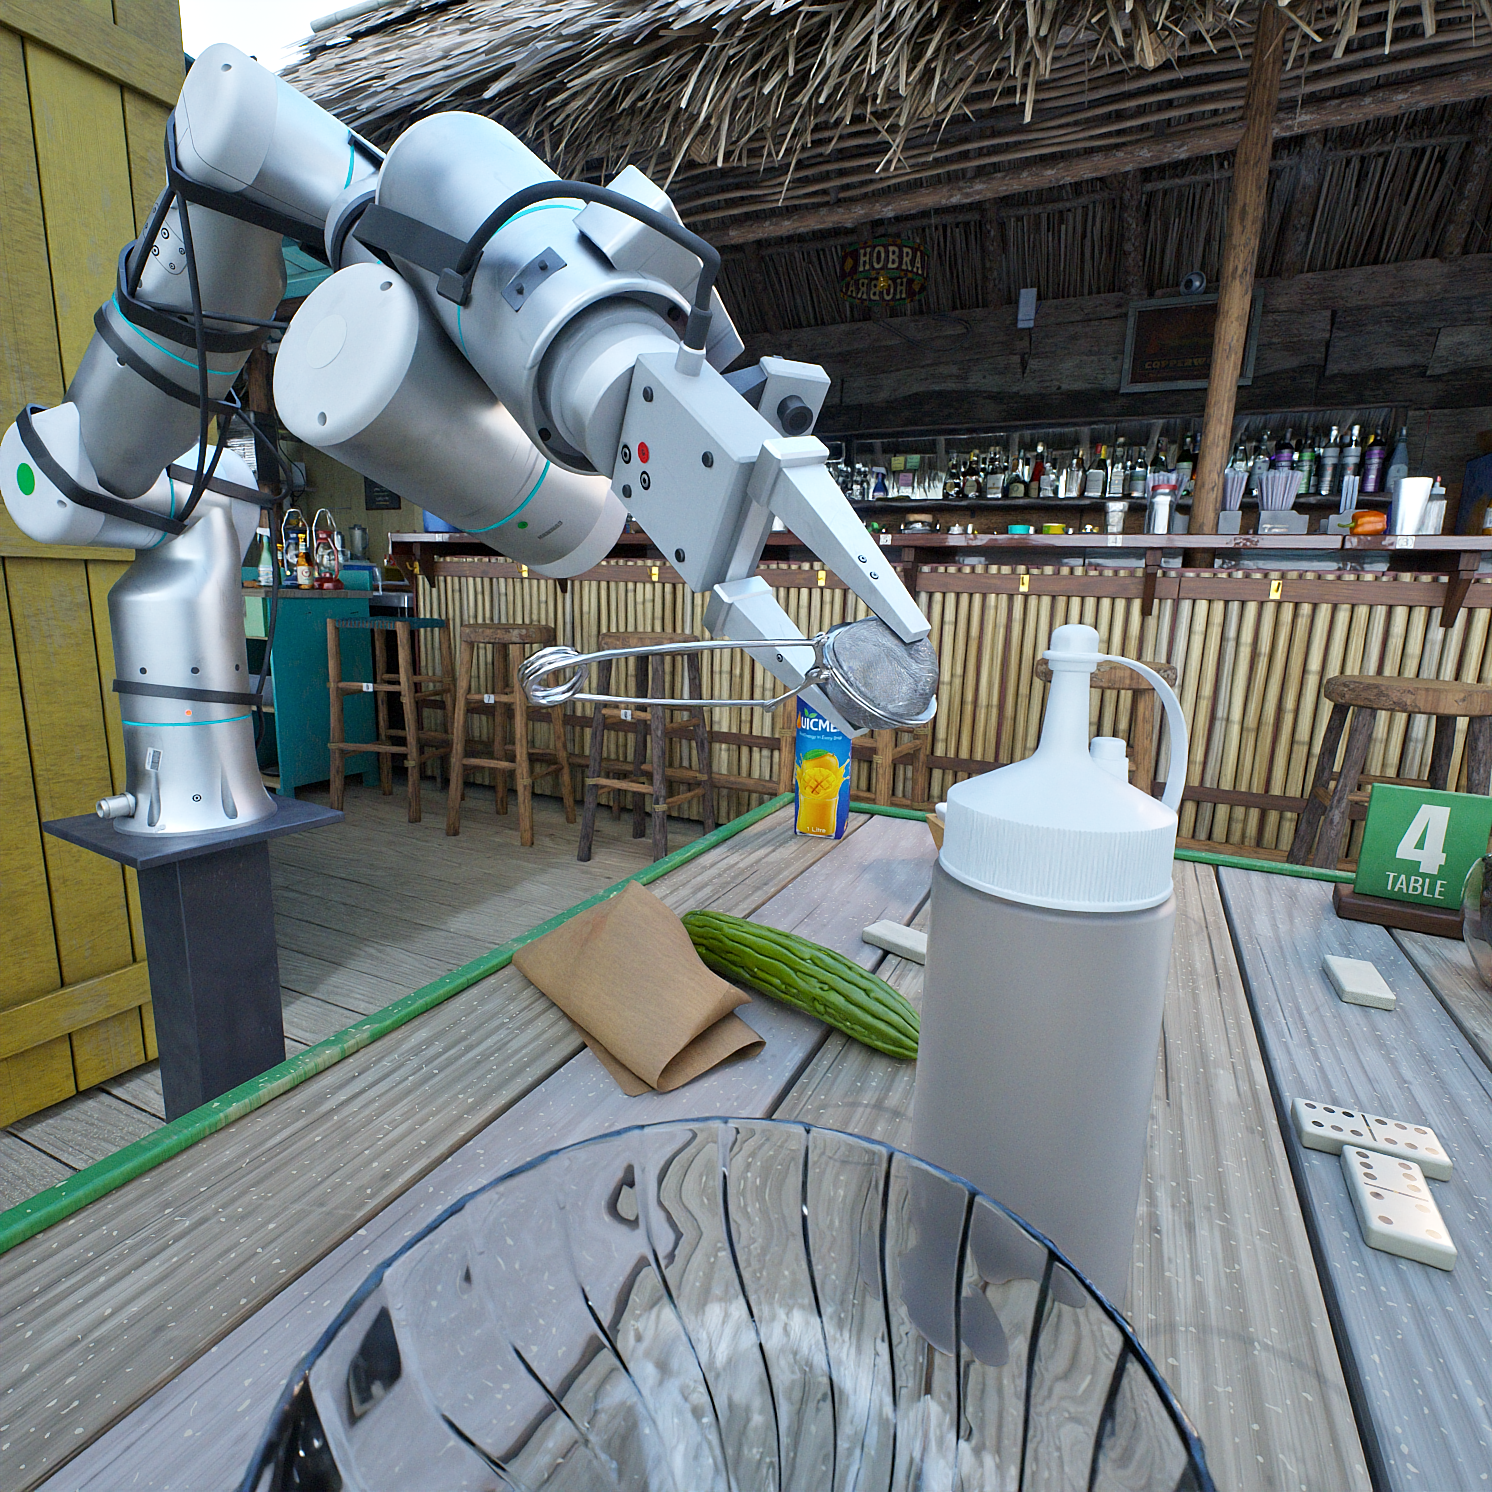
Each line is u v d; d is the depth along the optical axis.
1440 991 0.504
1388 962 0.541
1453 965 0.540
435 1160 0.332
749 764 3.238
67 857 1.432
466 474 0.467
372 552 7.662
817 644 0.270
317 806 1.027
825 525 0.296
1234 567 2.646
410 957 2.131
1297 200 3.816
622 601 3.351
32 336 1.308
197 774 0.907
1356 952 0.555
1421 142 3.572
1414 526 2.386
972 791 0.244
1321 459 3.961
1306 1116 0.359
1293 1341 0.260
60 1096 1.465
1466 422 3.869
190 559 0.884
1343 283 3.985
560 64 2.095
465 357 0.441
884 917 0.588
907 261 3.603
